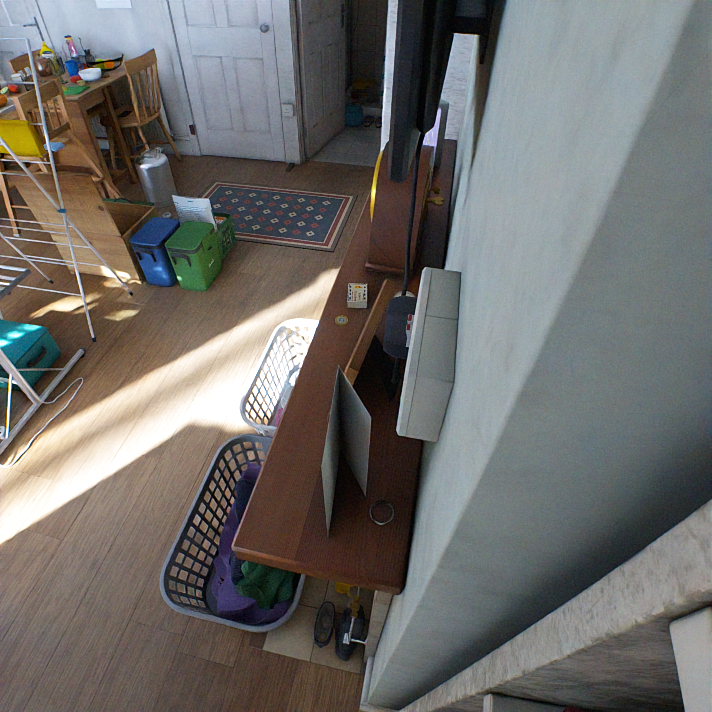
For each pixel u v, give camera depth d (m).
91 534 1.574
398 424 0.386
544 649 0.205
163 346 2.237
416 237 0.788
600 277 0.103
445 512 0.257
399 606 0.522
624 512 0.176
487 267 0.248
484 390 0.195
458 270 0.470
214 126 3.655
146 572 1.490
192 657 1.320
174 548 1.292
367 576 0.479
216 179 3.534
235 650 1.337
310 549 0.498
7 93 2.788
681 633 0.120
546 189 0.138
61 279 2.614
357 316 0.771
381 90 4.319
